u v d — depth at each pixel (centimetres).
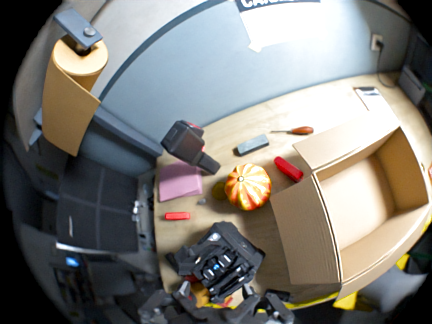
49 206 186.0
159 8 14.9
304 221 19.7
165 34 22.5
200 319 5.0
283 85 44.7
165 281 36.5
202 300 24.8
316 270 14.7
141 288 32.2
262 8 19.1
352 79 36.4
